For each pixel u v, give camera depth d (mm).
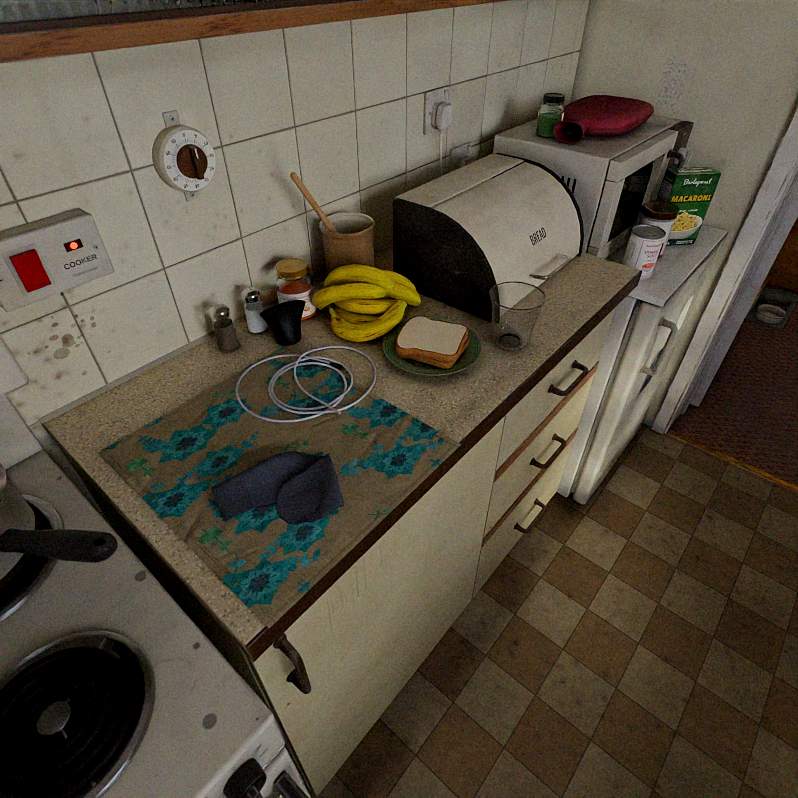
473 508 1051
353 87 975
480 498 1058
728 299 1623
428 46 1075
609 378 1417
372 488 691
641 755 1226
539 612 1491
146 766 470
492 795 1170
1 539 534
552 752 1232
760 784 1182
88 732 478
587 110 1259
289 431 774
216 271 920
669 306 1286
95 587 602
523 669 1373
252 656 554
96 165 703
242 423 788
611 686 1341
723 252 1576
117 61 670
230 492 674
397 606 950
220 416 800
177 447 751
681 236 1387
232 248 924
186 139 754
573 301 1053
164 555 619
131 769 469
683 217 1351
